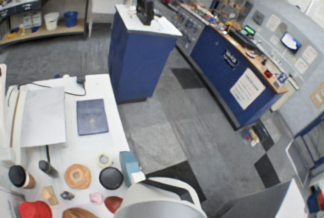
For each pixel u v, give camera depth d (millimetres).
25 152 331
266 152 2039
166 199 85
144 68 1408
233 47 1886
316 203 1274
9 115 332
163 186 108
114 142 507
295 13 2066
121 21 1136
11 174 212
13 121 327
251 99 1764
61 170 373
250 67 1709
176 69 2583
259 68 1636
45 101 430
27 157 338
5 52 1481
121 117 1623
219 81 2224
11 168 221
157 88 2111
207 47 2326
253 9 3087
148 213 72
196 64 2624
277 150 2176
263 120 2593
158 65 1450
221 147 1812
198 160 1589
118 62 1383
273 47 2893
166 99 2031
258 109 1683
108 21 2808
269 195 793
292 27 2272
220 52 2111
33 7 1290
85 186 355
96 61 2061
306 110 2348
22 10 1193
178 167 1464
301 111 2475
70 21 1992
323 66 1793
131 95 1657
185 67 2731
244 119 1894
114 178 337
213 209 1244
